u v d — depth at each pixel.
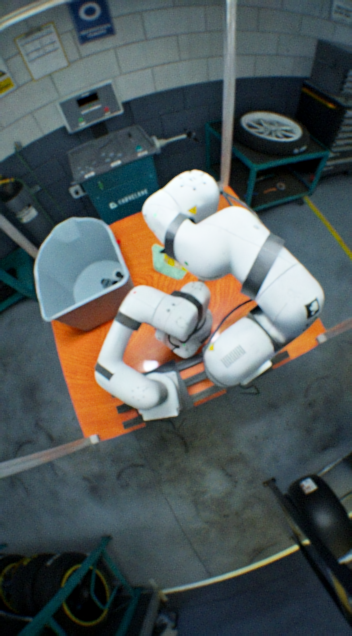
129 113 1.273
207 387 0.791
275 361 0.794
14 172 1.266
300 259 1.799
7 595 0.896
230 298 0.909
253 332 0.342
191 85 1.203
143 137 1.152
